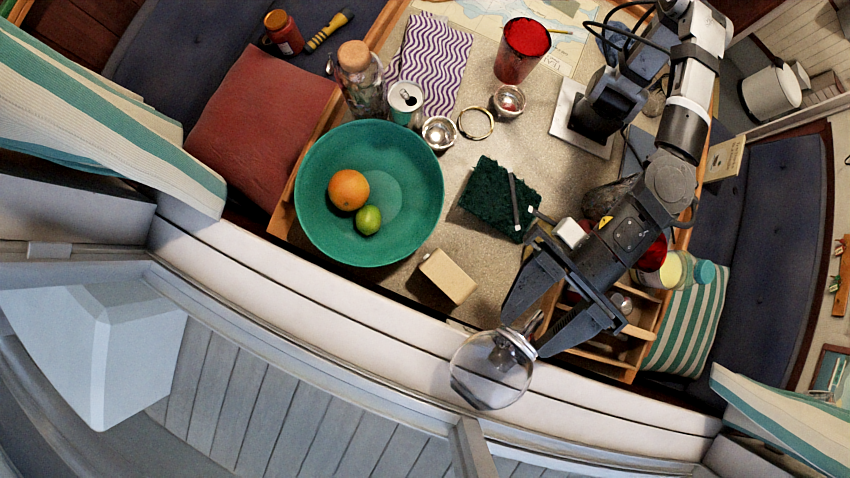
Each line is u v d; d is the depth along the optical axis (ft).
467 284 2.070
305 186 2.157
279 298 1.497
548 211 2.382
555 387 1.499
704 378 2.889
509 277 2.367
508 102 2.381
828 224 1.865
